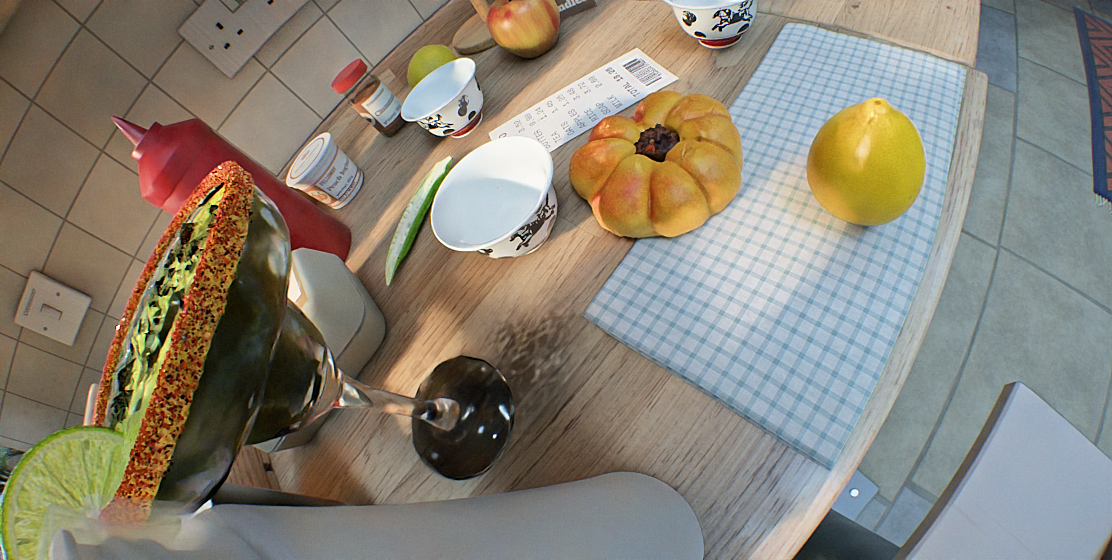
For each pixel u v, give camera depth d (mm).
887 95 190
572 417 188
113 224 283
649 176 198
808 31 238
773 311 169
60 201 225
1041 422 79
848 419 132
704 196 187
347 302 233
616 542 64
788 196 192
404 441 221
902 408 717
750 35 267
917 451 653
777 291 173
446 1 464
